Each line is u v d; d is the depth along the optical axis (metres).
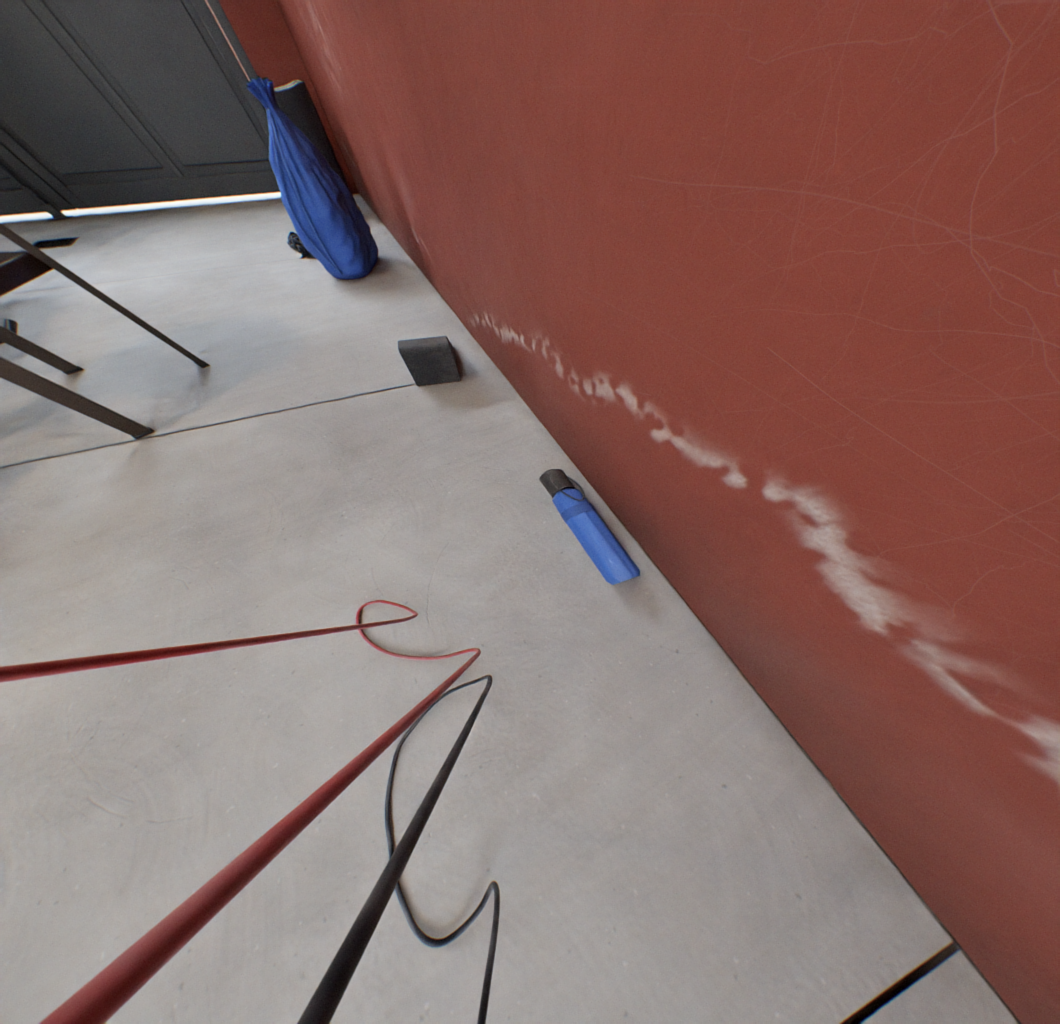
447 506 0.470
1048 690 0.125
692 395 0.219
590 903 0.249
